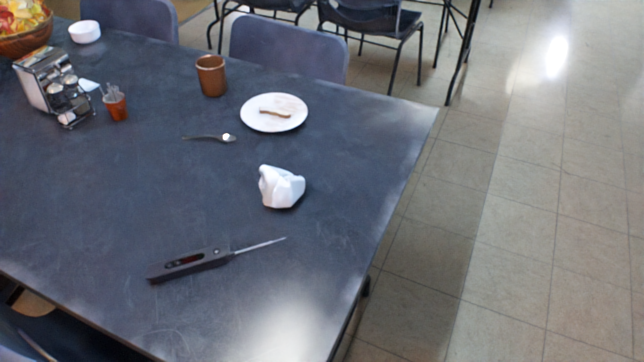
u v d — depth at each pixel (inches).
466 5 143.37
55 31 63.89
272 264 34.08
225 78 50.74
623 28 133.27
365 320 62.40
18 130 46.52
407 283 66.83
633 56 120.02
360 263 34.17
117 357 40.68
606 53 120.81
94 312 31.07
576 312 63.10
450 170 85.41
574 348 59.05
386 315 62.97
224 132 46.32
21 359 25.09
